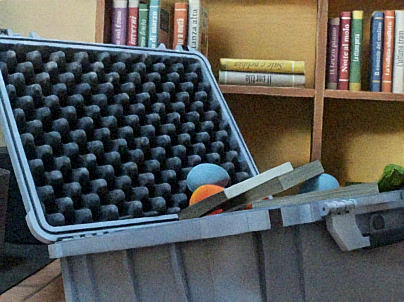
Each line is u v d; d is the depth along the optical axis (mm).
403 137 1621
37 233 946
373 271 792
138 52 1306
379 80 1394
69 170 1056
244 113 1679
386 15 1370
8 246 1489
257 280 651
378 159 1635
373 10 1605
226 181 1158
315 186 1031
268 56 1657
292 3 1635
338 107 1640
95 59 1244
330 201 748
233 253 653
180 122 1301
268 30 1651
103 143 1137
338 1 1617
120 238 782
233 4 1659
